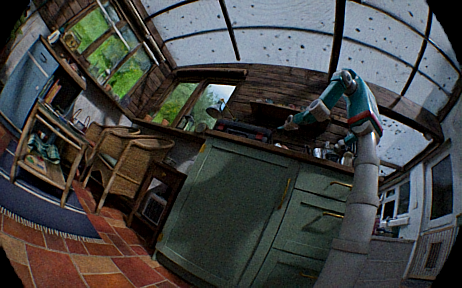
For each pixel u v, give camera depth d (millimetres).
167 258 731
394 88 1147
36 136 502
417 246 626
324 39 1257
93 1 724
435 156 819
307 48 1476
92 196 1009
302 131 1368
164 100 2198
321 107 573
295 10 1099
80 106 1256
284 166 778
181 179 1035
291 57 1696
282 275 533
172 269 692
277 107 1341
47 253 163
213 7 1358
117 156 1327
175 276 643
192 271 625
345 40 1116
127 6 1192
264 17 1323
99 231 618
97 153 1104
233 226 710
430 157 954
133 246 731
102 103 1541
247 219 711
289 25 1303
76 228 456
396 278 380
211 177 860
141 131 1935
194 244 705
